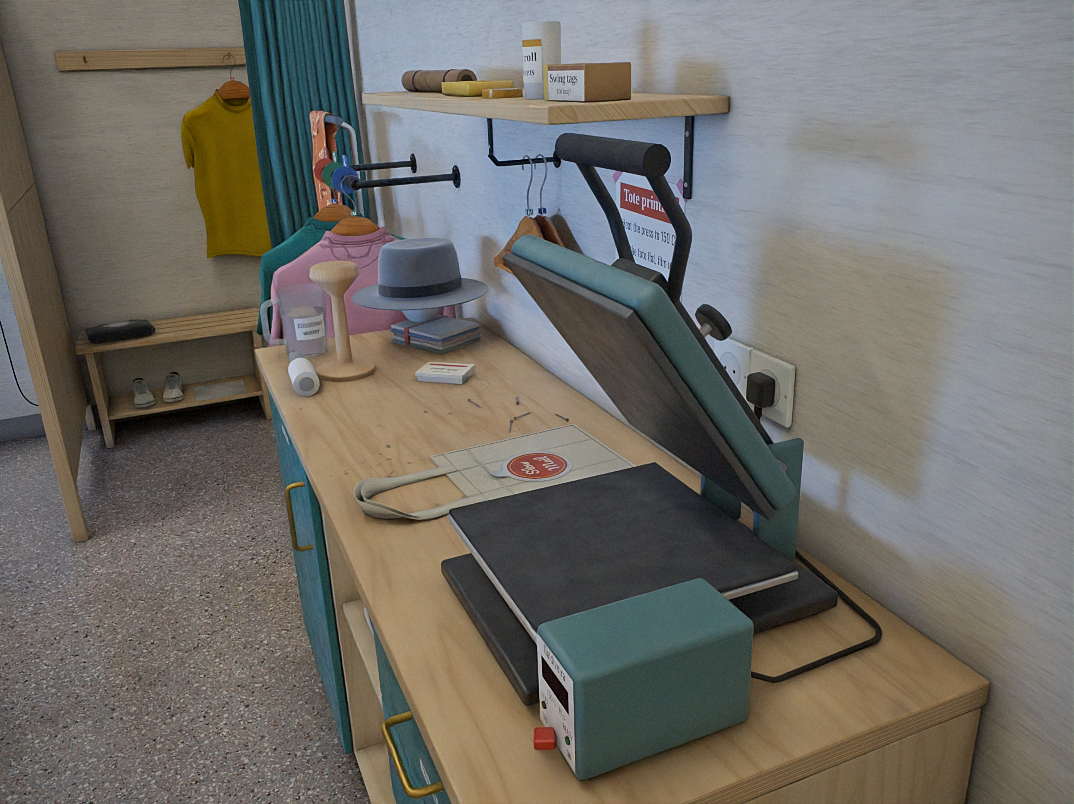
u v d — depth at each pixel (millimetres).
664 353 804
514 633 962
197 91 3736
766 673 931
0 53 3319
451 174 2196
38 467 3592
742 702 837
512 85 1445
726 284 1220
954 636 947
